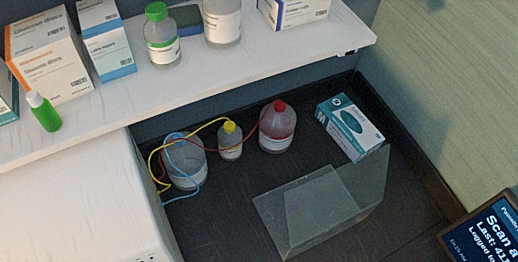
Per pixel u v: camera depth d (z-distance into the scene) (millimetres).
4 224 577
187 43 649
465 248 798
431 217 1059
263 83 1115
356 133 1154
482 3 706
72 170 656
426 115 1033
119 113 549
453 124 936
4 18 544
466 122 885
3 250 549
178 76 600
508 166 788
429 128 1039
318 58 662
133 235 593
